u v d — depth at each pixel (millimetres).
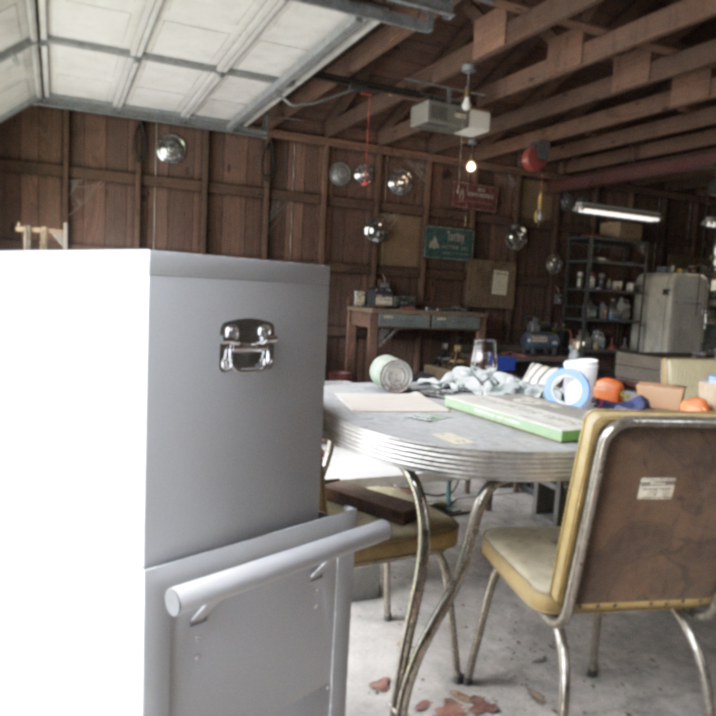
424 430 1468
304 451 868
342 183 6912
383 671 1854
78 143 5857
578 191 8234
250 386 791
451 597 1339
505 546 1616
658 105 5194
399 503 1775
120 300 723
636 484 1276
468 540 1340
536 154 6359
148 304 683
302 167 6733
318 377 872
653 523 1311
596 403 1923
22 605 964
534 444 1384
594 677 1871
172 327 706
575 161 7739
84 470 802
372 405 1732
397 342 7421
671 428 1250
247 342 781
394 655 1940
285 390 833
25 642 962
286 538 848
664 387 1952
